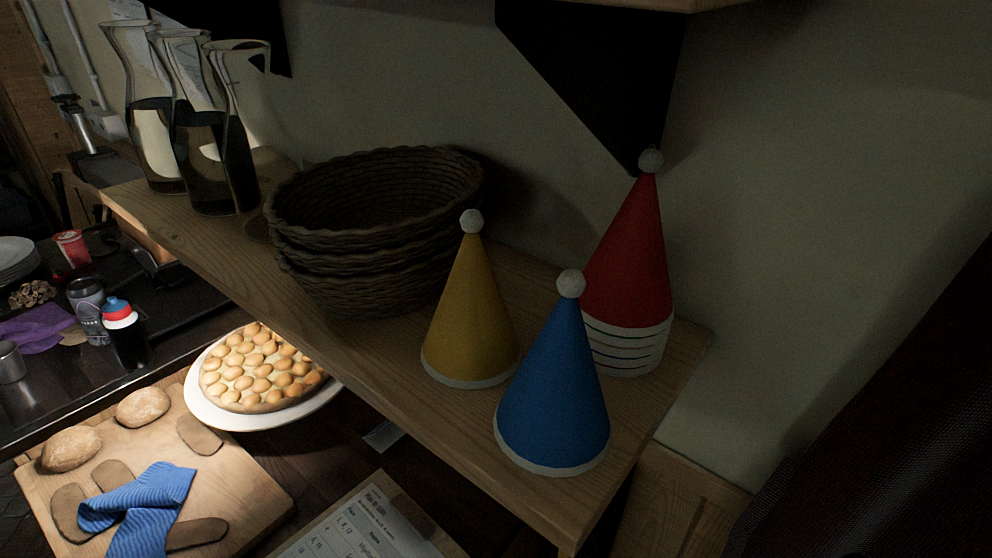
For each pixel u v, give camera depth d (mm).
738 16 417
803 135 423
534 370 383
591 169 566
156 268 1273
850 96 393
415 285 533
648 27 414
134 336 1118
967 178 370
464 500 847
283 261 506
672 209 525
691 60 454
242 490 827
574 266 641
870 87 383
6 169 2687
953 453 404
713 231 507
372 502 834
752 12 410
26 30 1715
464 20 590
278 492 826
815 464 469
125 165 1309
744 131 451
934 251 400
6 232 2819
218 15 748
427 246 502
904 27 357
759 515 531
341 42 743
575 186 589
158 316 1285
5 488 1753
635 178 537
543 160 602
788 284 483
